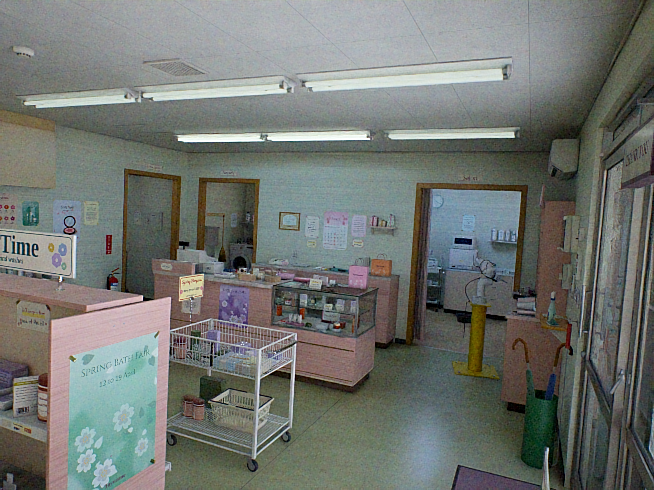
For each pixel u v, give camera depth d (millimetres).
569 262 3898
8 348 1775
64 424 1388
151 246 7831
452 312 8352
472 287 8129
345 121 4314
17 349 1754
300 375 4569
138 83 3363
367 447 3340
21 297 1567
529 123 3965
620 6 1804
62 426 1383
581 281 2991
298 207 6687
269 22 2144
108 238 6177
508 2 1822
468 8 1892
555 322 3427
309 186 6603
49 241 1661
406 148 5769
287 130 4963
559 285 3935
